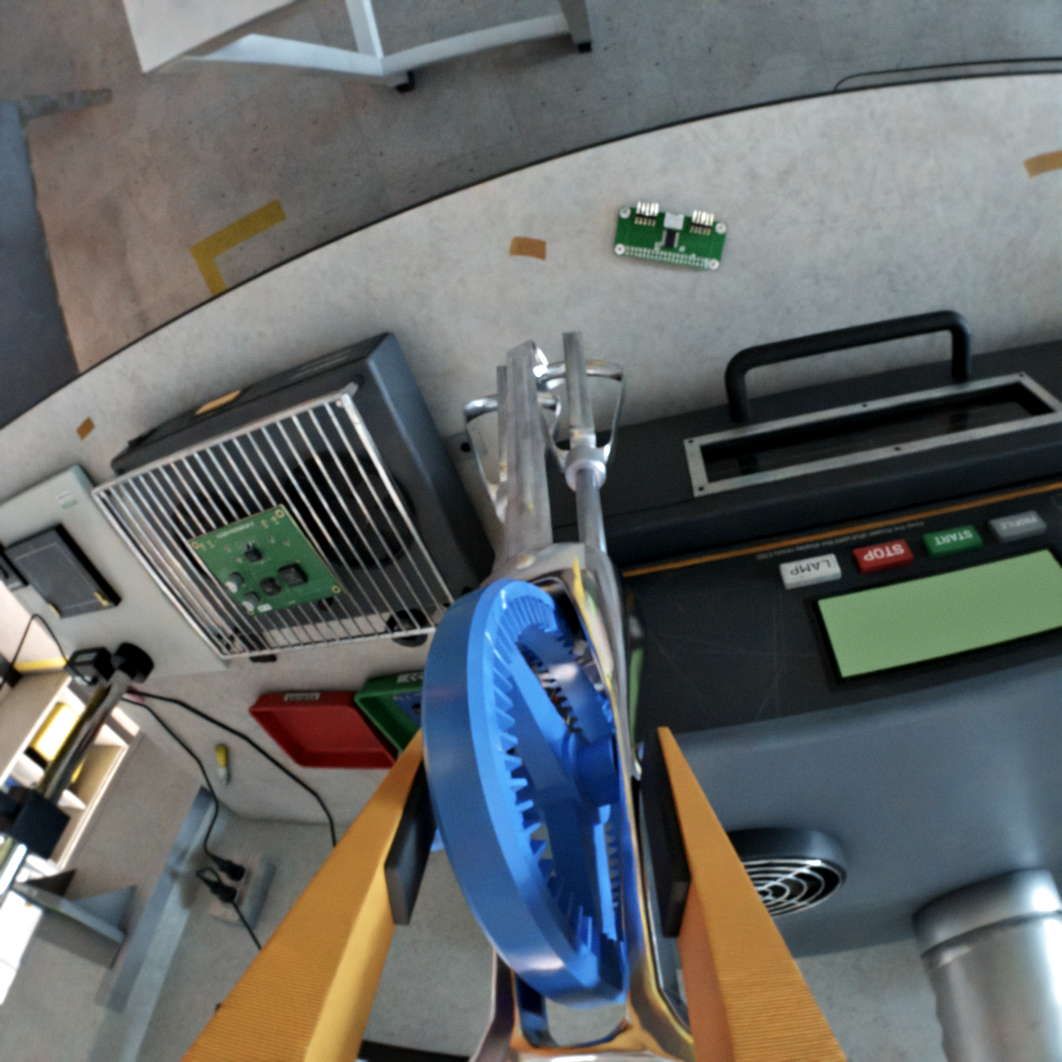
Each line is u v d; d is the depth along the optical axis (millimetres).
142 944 701
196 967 723
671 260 339
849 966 521
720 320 361
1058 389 260
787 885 256
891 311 341
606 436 370
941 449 258
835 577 251
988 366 299
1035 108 245
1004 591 209
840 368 369
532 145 1044
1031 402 272
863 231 313
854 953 530
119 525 401
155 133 1032
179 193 1121
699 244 331
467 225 339
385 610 469
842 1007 488
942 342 347
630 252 339
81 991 621
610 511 305
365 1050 484
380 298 372
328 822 888
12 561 538
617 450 352
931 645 205
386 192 1118
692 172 308
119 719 2663
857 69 872
